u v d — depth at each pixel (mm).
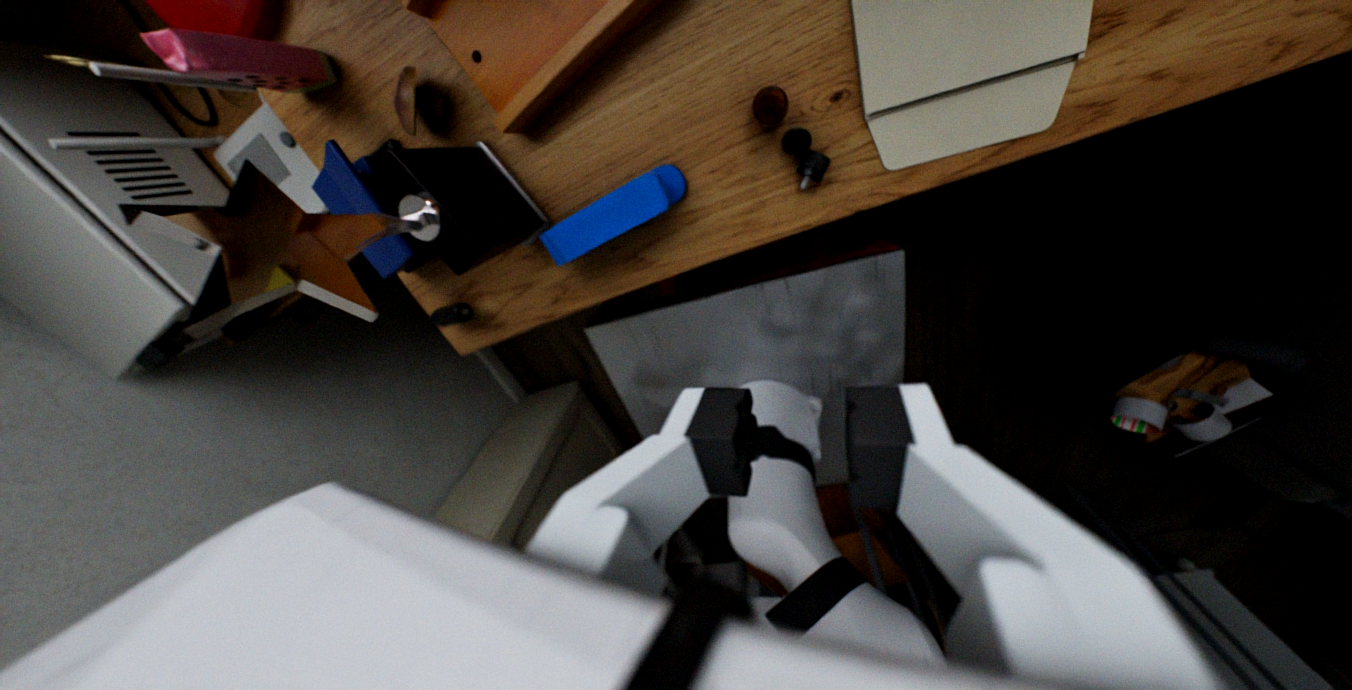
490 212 252
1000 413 1257
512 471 1001
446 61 251
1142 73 201
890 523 1730
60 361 452
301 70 235
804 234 382
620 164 284
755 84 241
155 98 375
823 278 413
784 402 478
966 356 1140
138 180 349
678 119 261
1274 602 1892
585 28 208
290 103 278
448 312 352
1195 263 676
